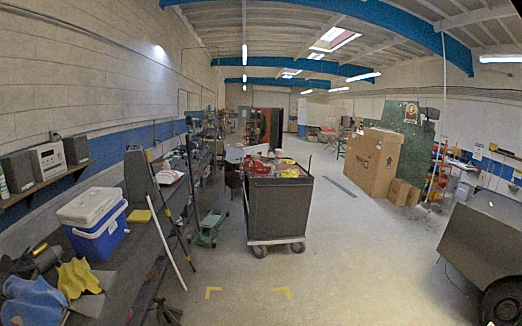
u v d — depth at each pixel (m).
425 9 2.046
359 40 5.087
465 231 1.044
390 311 1.252
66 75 1.113
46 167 0.886
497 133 2.165
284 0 2.622
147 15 2.240
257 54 8.078
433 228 2.423
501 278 0.588
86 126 1.531
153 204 1.723
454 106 3.711
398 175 4.137
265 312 1.480
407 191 3.264
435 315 0.989
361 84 9.637
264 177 1.919
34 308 0.322
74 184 1.397
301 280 1.850
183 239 2.499
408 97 6.011
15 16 0.366
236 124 16.159
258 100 15.495
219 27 4.685
